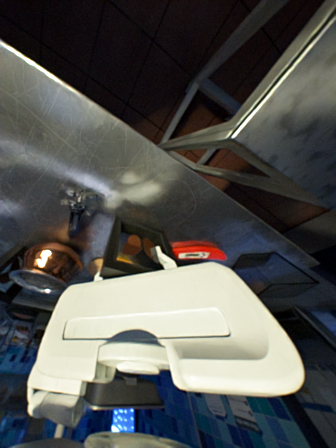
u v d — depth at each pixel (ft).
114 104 2.379
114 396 0.956
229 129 0.714
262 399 3.088
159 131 2.609
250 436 2.972
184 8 1.642
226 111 2.316
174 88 2.173
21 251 0.981
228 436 3.259
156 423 4.895
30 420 1.802
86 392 1.017
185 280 0.323
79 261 0.869
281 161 0.695
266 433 2.810
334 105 0.529
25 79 0.381
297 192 0.918
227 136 0.682
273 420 2.816
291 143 0.636
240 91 2.127
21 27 1.841
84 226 0.807
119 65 2.043
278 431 2.696
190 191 0.590
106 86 2.222
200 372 0.170
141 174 0.555
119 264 0.429
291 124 0.587
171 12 1.672
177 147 1.470
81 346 0.279
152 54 1.939
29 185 0.635
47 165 0.559
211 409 3.782
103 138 0.474
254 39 1.758
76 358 0.261
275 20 1.634
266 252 0.841
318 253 3.296
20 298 2.143
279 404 2.851
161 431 4.622
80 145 0.495
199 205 0.637
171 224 0.738
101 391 0.952
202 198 0.610
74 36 1.873
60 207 0.716
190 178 0.549
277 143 0.642
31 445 0.204
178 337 0.237
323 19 0.428
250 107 0.610
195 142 1.017
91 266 1.148
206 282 0.299
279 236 0.735
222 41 1.798
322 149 0.640
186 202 0.632
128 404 0.949
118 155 0.510
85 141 0.485
